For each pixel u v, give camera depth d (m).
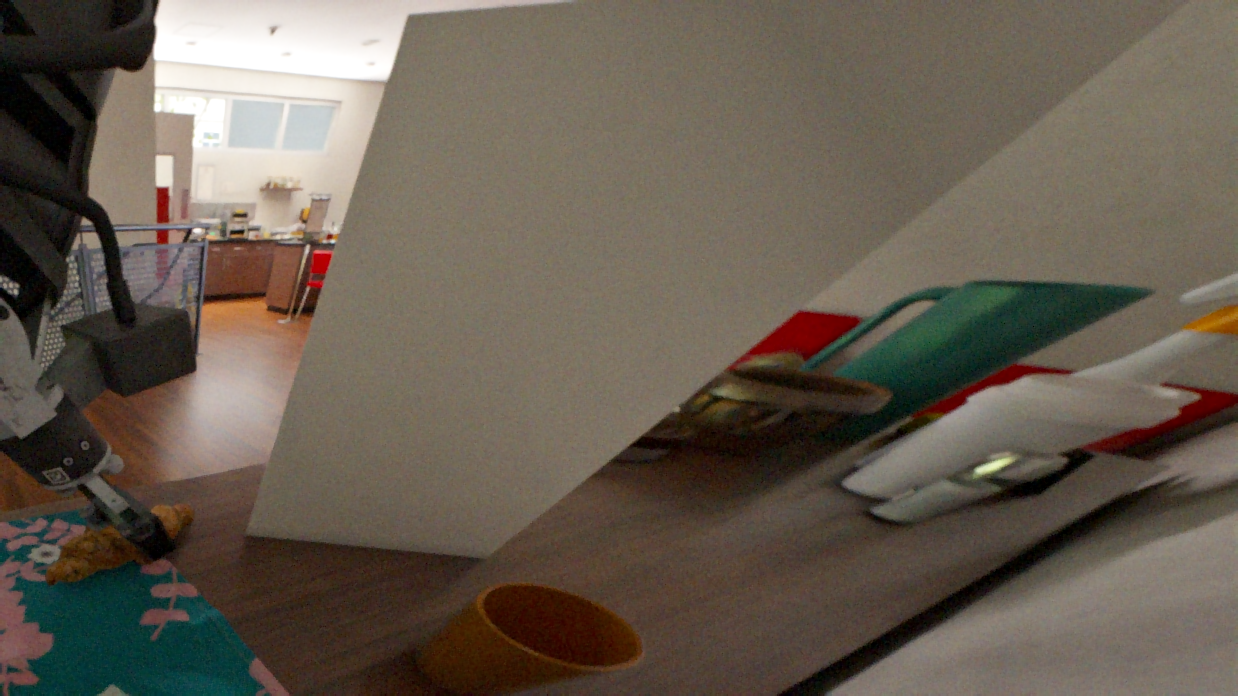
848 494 0.409
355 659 0.261
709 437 0.481
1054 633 0.198
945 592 0.303
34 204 0.156
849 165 0.139
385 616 0.289
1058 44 0.115
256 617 0.290
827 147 0.137
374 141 0.153
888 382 0.454
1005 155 0.758
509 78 0.136
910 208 0.145
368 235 0.176
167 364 0.192
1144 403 0.293
